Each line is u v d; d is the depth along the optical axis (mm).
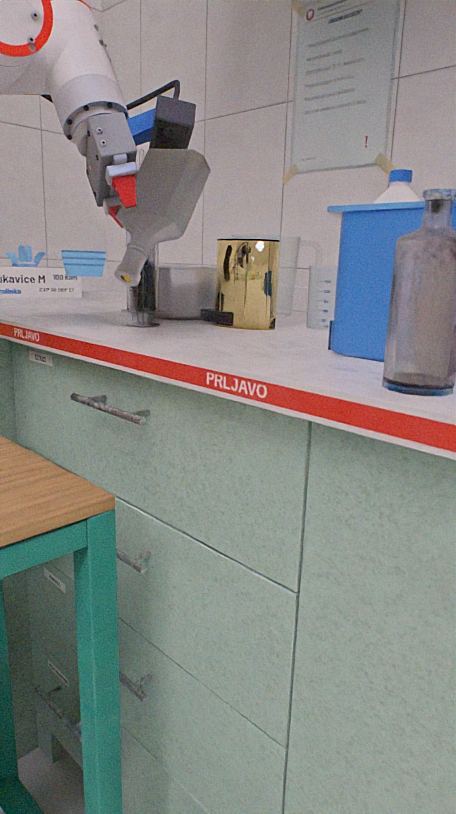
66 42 615
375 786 523
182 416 639
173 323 869
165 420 662
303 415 464
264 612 593
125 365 634
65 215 1552
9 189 1431
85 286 1620
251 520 585
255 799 655
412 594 463
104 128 593
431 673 461
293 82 1119
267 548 574
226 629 643
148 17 1386
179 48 1327
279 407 481
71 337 711
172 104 642
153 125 649
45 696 981
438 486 432
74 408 812
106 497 577
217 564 636
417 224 523
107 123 595
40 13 503
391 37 962
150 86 1420
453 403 408
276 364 543
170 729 765
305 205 1145
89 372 767
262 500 568
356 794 541
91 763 652
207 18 1251
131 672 817
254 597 600
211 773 712
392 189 881
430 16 914
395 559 469
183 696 729
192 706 718
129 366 629
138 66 1440
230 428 585
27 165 1451
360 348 588
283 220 1190
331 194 1098
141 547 743
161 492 691
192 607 683
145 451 702
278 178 1182
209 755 708
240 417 572
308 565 539
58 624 973
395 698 491
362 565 494
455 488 422
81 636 617
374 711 510
